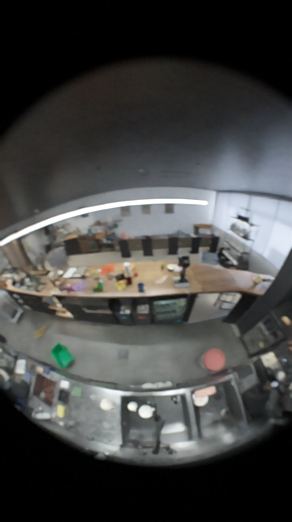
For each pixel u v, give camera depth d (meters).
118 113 0.164
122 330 1.683
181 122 0.253
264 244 1.906
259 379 0.414
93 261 3.645
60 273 1.573
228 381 0.523
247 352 1.176
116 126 0.245
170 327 1.772
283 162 0.284
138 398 0.521
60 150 0.255
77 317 1.583
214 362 1.034
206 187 2.865
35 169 0.270
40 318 1.459
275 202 1.382
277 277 0.916
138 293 1.291
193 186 2.983
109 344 1.427
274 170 0.451
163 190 3.513
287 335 0.597
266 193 1.438
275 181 0.661
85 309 1.513
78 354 1.143
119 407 0.343
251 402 0.244
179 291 1.318
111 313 1.542
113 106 0.121
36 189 0.568
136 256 3.897
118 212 3.770
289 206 1.092
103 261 3.638
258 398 0.224
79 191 1.730
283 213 1.268
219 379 0.534
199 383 0.618
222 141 0.358
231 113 0.132
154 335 1.641
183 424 0.293
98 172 0.901
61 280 1.405
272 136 0.147
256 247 2.170
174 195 3.653
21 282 1.138
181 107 0.157
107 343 1.436
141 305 1.867
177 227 4.396
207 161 0.745
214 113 0.160
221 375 0.677
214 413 0.344
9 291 1.030
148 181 2.128
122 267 1.746
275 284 0.942
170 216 4.108
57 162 0.354
